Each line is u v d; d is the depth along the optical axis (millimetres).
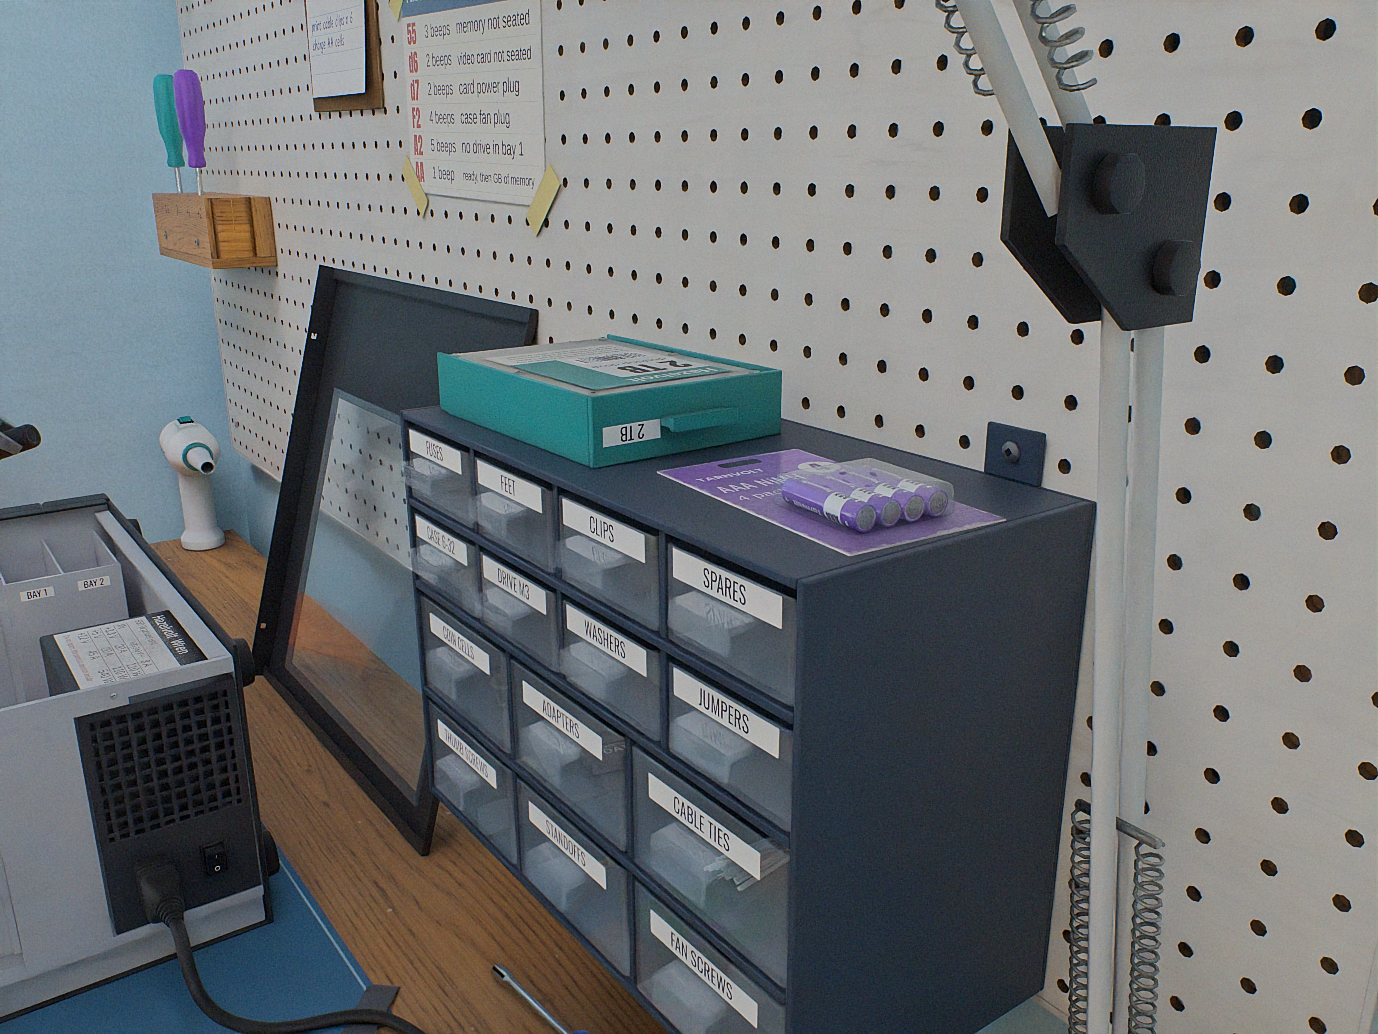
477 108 784
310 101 1042
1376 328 349
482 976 700
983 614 414
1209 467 401
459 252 850
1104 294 295
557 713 514
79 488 1458
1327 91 348
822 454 510
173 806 690
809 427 561
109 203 1400
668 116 616
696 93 593
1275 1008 418
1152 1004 405
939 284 485
